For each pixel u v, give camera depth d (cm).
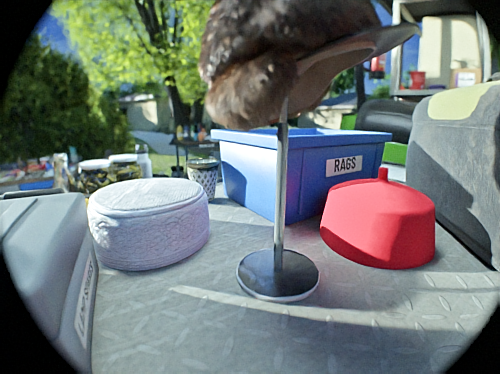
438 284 26.9
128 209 29.2
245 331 21.3
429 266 30.8
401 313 22.9
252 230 42.0
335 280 28.8
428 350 18.0
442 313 22.2
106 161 80.7
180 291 26.3
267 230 42.1
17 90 270.8
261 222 45.3
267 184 44.0
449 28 163.2
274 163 41.2
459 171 36.2
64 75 333.7
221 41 17.6
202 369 17.2
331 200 37.5
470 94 34.2
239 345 19.7
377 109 155.0
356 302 24.9
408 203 31.5
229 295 26.0
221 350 19.1
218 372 17.1
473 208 32.1
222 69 19.6
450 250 34.6
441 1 172.5
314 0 15.1
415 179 55.3
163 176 275.5
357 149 51.5
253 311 23.8
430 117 48.5
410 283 27.6
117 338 19.3
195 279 28.6
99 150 375.1
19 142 295.4
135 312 22.7
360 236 32.2
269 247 36.4
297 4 14.9
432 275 28.8
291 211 43.3
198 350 19.0
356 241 32.5
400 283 27.7
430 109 48.3
